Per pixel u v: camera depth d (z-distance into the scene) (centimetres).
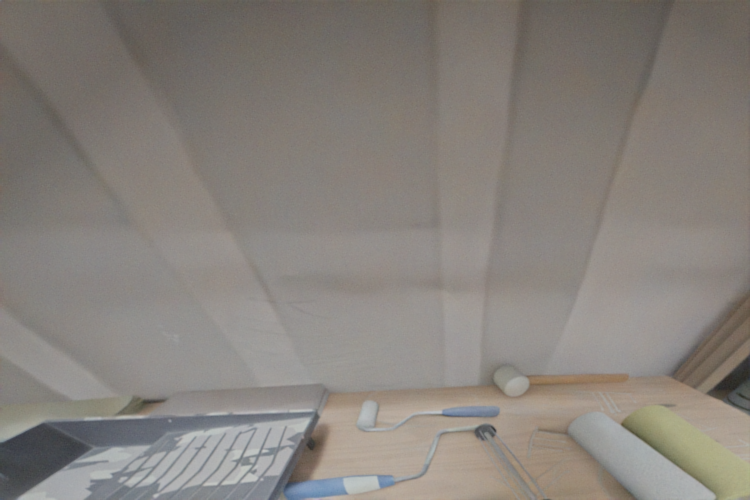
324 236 36.5
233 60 25.0
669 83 28.7
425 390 57.4
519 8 24.3
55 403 49.5
